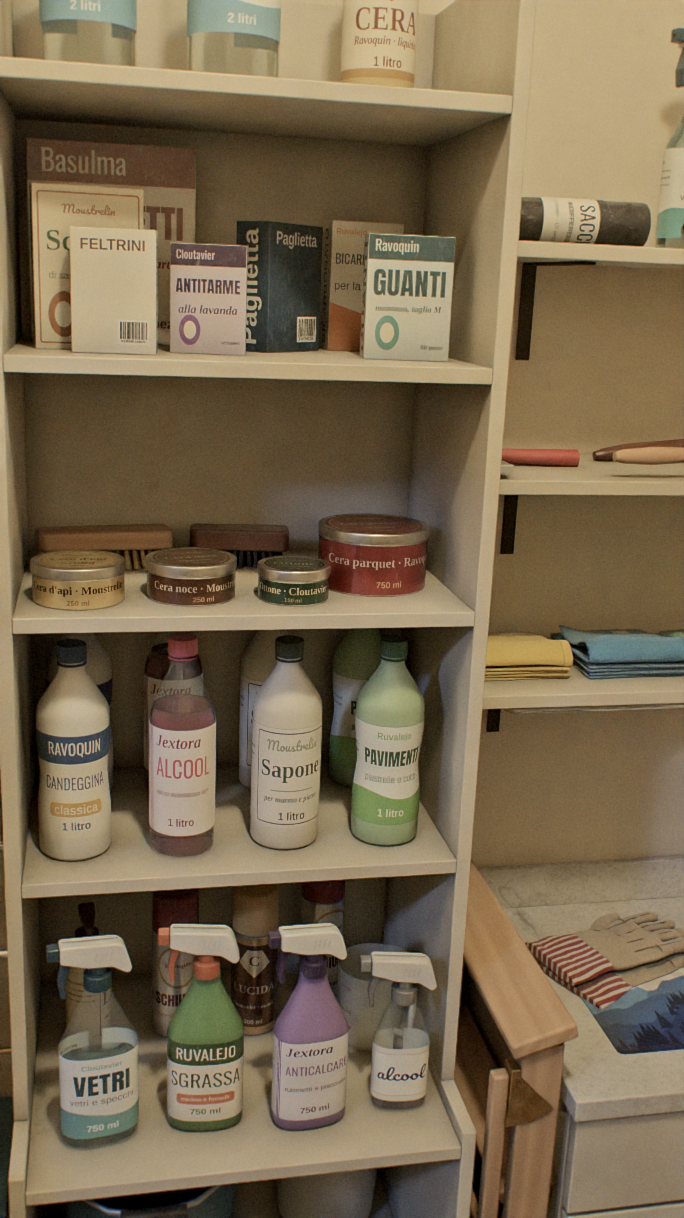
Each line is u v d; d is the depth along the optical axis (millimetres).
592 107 1598
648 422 1736
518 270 1638
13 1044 1419
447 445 1486
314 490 1650
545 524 1747
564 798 1879
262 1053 1626
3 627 1281
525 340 1661
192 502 1621
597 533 1767
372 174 1550
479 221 1350
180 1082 1451
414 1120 1508
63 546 1476
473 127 1354
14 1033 1415
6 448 1240
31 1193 1364
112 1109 1426
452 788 1484
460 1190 1482
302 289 1449
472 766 1438
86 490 1589
